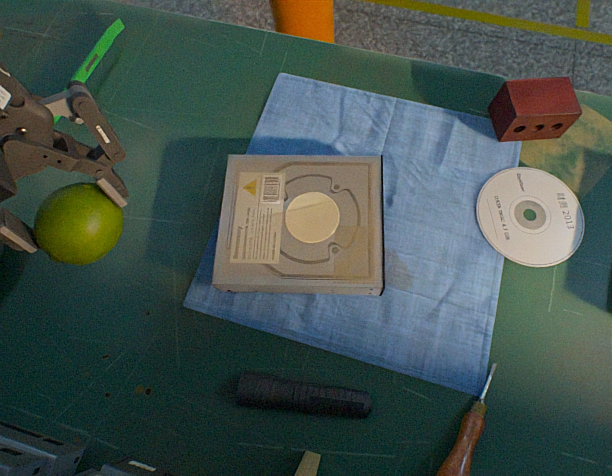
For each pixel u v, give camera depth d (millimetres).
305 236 403
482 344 404
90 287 435
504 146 481
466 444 356
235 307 423
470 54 1524
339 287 386
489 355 401
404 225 449
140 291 432
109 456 379
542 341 404
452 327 410
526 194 457
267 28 1595
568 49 1521
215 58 540
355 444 377
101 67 539
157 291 432
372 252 397
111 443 382
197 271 437
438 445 375
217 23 561
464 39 1550
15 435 363
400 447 375
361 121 498
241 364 404
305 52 539
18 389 401
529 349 402
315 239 402
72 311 427
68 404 395
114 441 383
